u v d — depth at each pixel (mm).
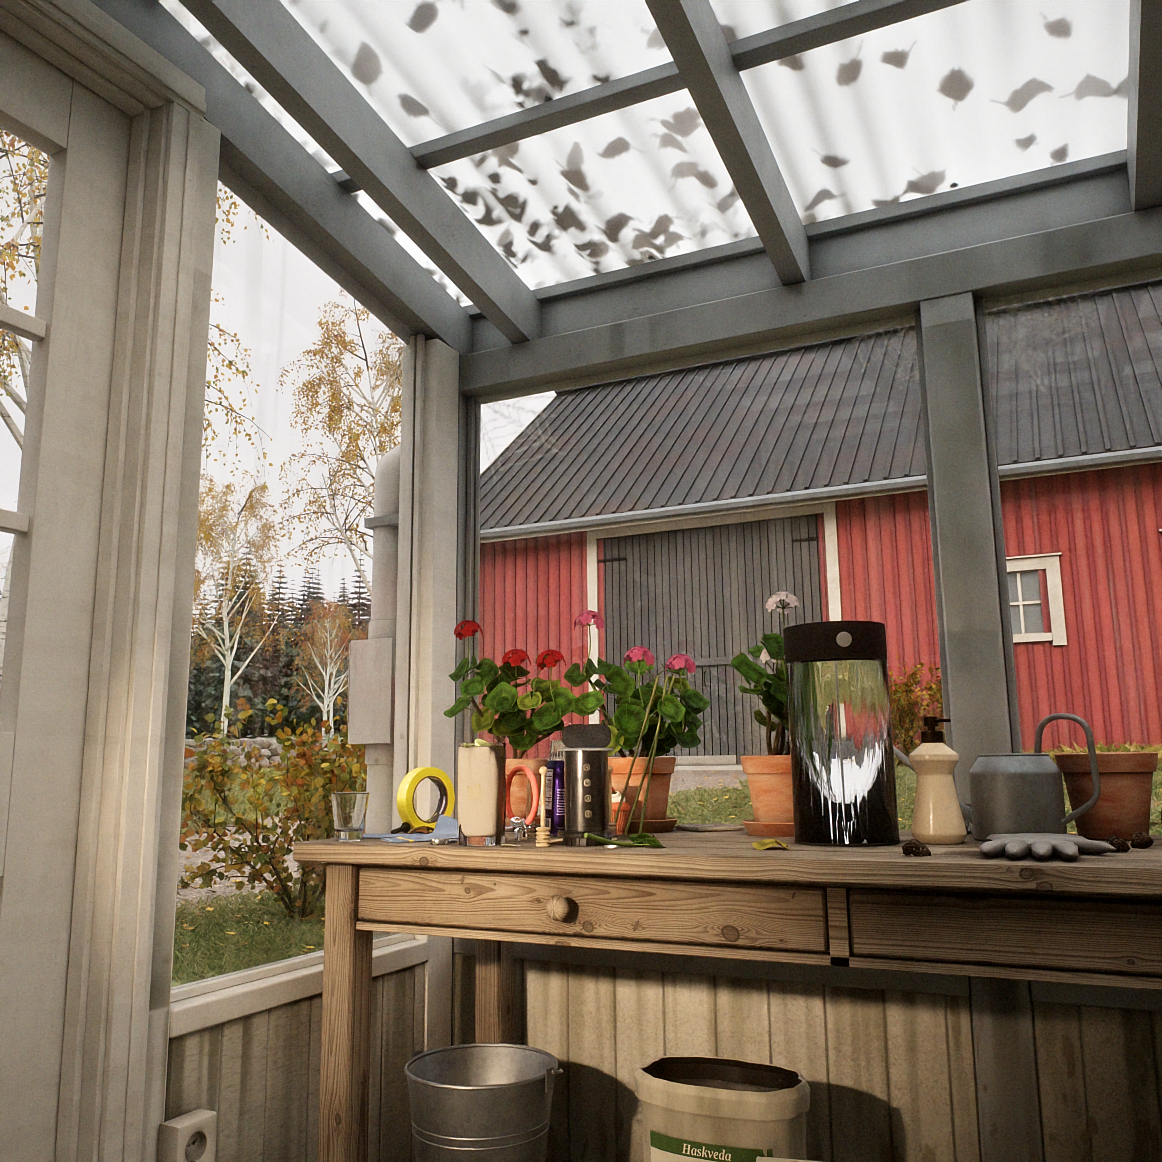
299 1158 1630
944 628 1741
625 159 1893
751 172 1682
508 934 1418
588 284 2206
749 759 1624
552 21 1613
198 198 1610
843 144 1821
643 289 2164
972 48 1609
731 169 1678
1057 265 1745
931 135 1781
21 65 1405
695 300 2106
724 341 2014
